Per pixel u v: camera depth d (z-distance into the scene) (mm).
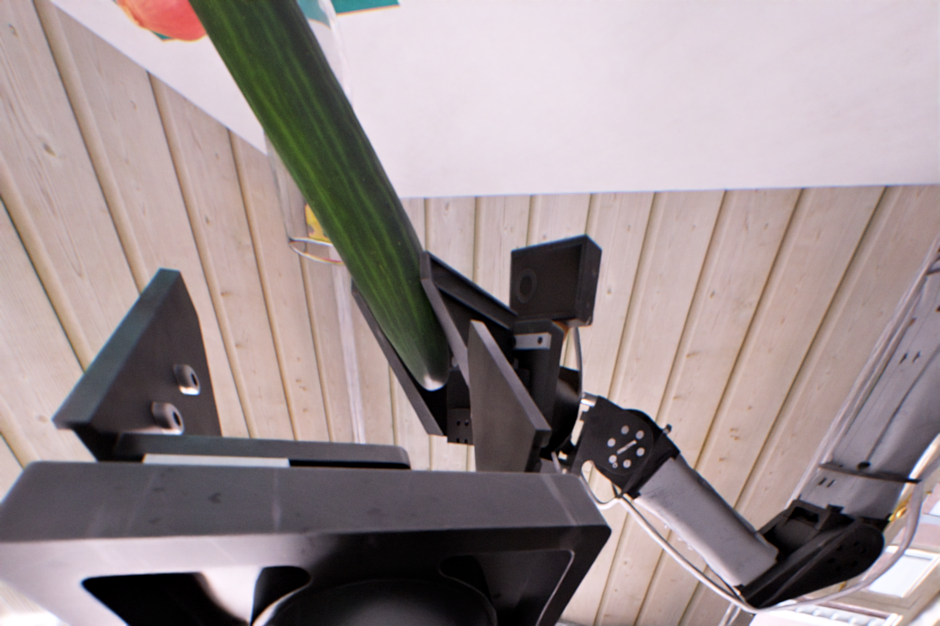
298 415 717
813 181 474
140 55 396
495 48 343
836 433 594
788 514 379
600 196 552
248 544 53
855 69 325
